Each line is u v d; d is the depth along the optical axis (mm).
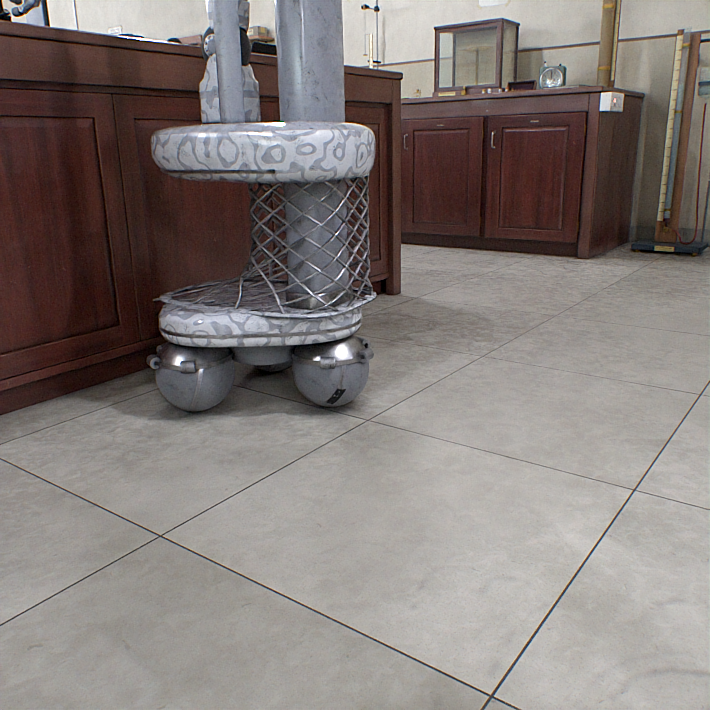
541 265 3543
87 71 1647
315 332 1529
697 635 881
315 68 1405
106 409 1698
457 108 3923
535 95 3628
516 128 3737
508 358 2028
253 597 975
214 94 1530
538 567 1029
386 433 1519
